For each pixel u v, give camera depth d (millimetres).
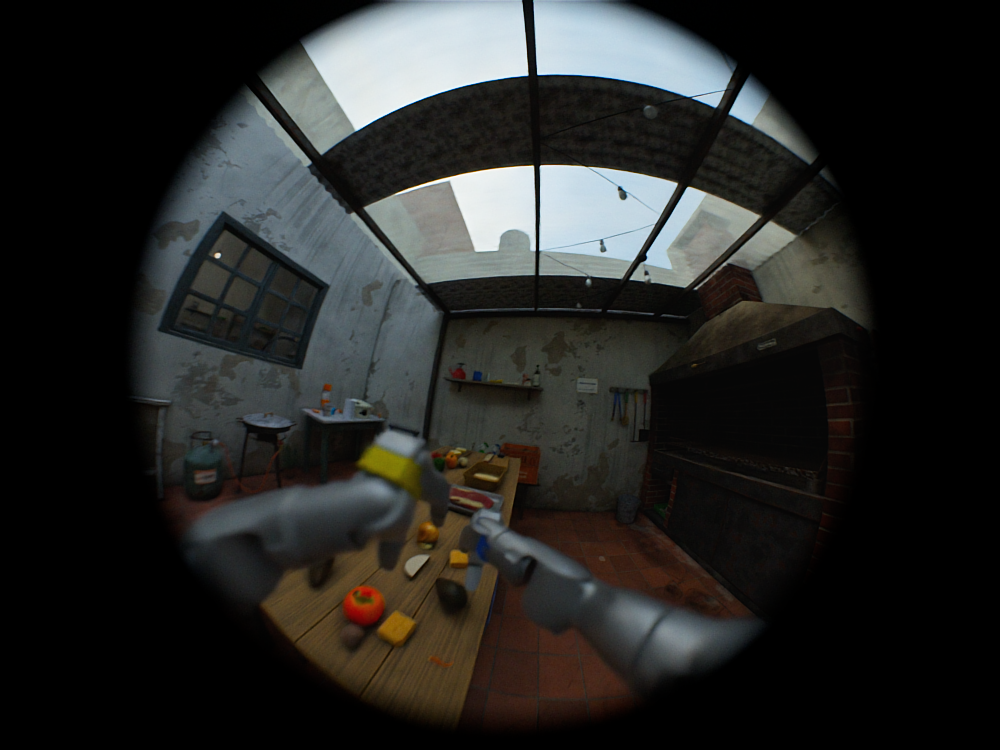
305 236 1252
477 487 916
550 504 1830
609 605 70
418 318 2681
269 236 880
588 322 2290
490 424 2167
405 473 126
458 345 2470
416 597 225
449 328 2553
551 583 111
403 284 2921
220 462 488
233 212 490
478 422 2193
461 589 240
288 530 56
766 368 811
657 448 1675
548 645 341
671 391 1798
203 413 487
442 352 2481
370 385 2543
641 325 2170
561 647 323
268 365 1112
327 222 1452
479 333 2467
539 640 372
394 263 2840
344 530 77
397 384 2472
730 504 592
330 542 69
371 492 103
